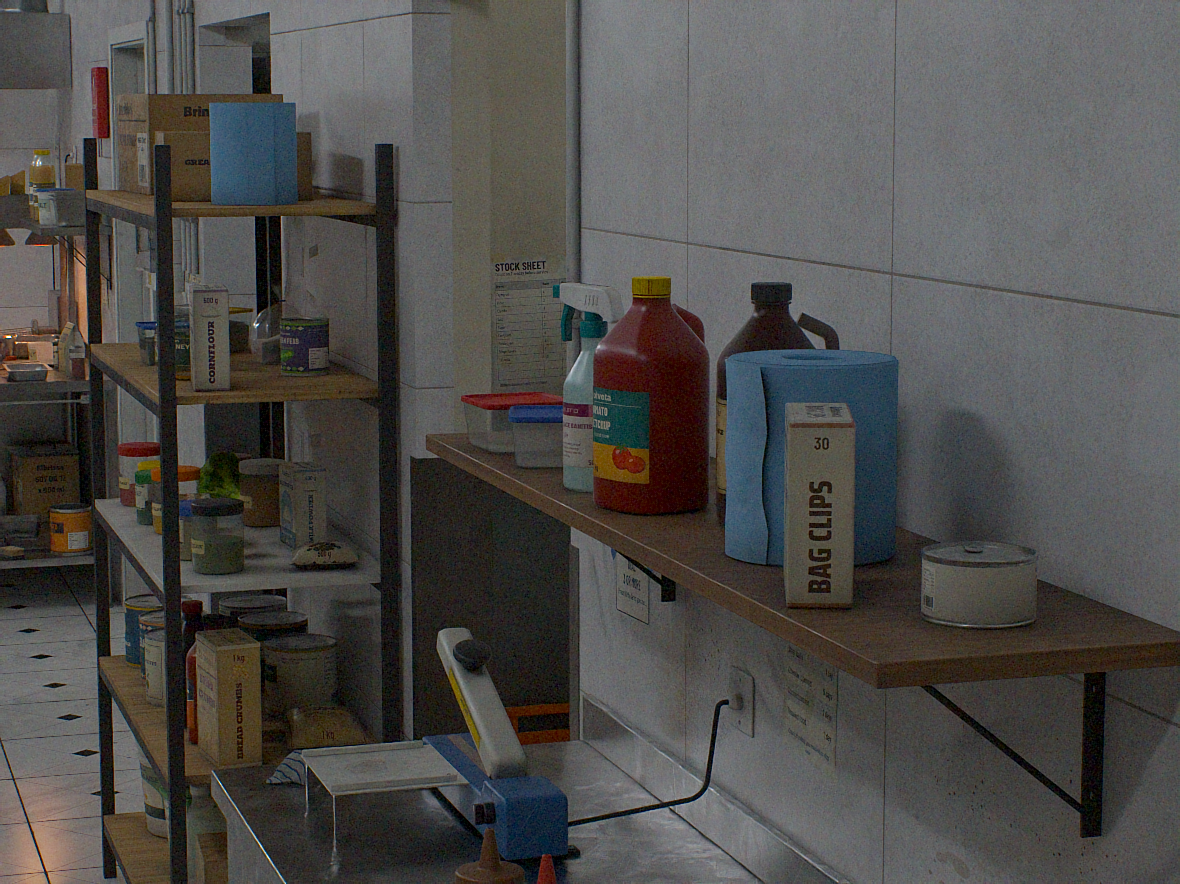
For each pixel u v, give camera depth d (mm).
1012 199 2430
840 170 2824
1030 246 2399
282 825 3340
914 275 2650
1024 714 2451
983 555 2209
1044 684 2409
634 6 3480
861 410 2443
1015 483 2449
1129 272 2224
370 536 5239
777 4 2982
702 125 3242
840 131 2819
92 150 5836
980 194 2495
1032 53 2379
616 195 3591
